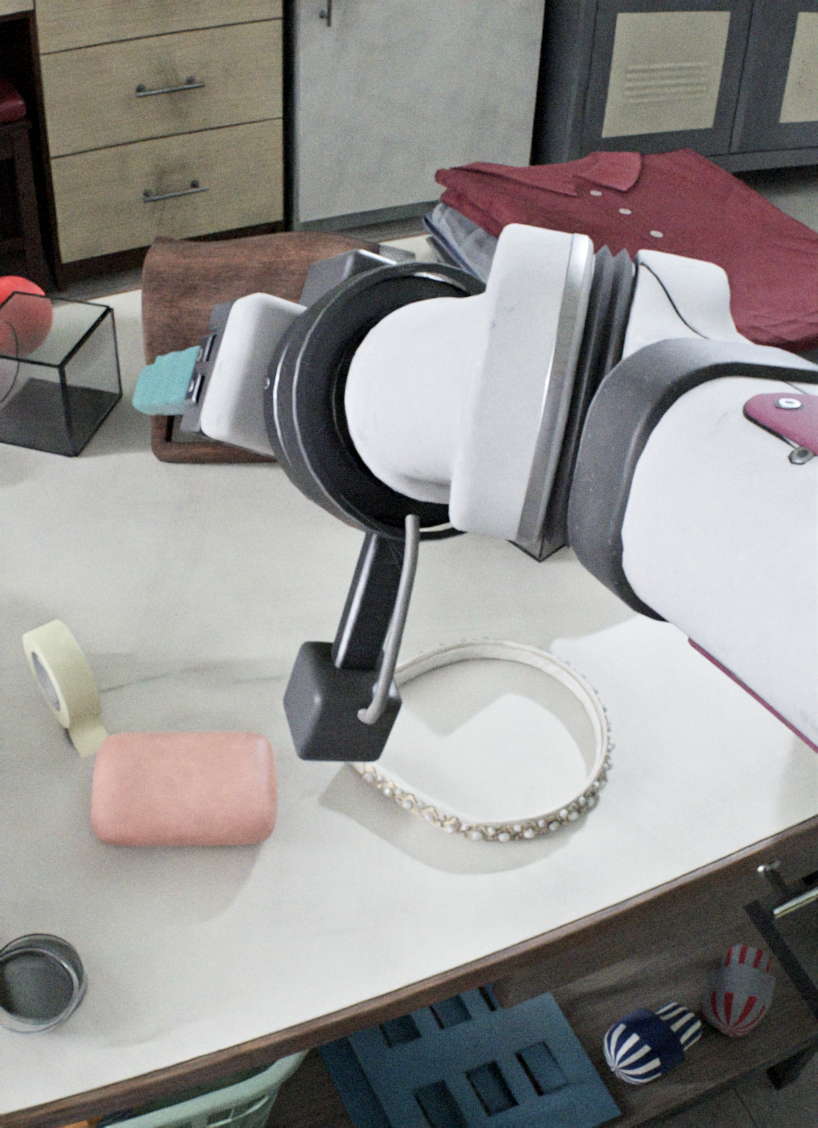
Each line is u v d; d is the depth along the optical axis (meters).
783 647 0.148
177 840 0.592
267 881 0.592
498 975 0.572
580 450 0.191
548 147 2.543
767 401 0.166
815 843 0.713
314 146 2.348
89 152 2.174
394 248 0.798
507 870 0.598
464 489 0.221
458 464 0.217
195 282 0.774
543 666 0.691
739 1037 1.114
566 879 0.594
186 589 0.736
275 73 2.208
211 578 0.743
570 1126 1.041
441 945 0.568
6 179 2.377
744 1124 1.199
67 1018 0.535
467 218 0.927
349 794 0.631
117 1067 0.518
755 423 0.163
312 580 0.744
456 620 0.722
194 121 2.214
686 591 0.168
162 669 0.691
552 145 2.525
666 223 0.930
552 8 2.351
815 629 0.142
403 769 0.643
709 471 0.164
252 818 0.591
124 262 2.417
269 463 0.823
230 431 0.320
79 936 0.567
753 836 0.611
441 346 0.243
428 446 0.251
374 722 0.307
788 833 0.612
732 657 0.161
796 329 0.805
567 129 2.450
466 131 2.453
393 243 1.043
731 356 0.180
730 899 0.713
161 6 2.030
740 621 0.156
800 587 0.145
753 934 1.200
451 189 0.931
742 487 0.158
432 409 0.244
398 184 2.482
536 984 0.676
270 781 0.608
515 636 0.713
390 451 0.271
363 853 0.605
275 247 0.779
